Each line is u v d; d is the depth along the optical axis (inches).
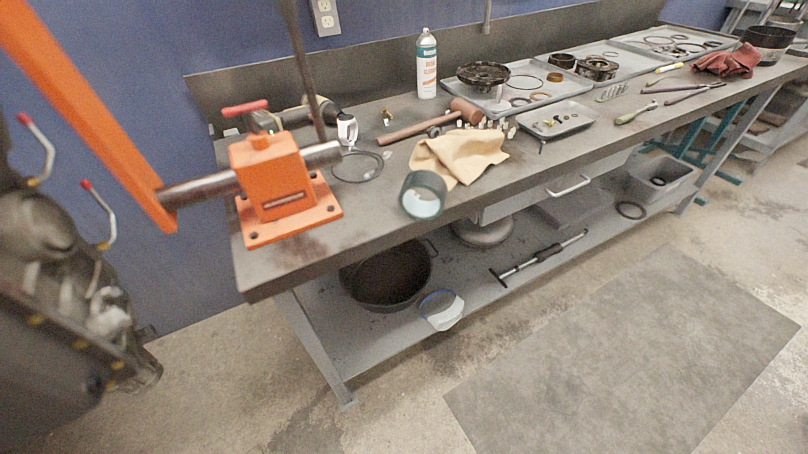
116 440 45.48
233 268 54.81
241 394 49.40
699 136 99.21
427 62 40.34
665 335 53.96
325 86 42.51
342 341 46.29
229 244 51.55
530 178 31.32
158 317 53.57
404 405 47.71
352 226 26.59
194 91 35.98
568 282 62.38
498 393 48.22
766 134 83.26
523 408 46.71
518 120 37.33
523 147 34.53
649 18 65.00
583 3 54.69
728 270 63.39
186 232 46.85
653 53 52.57
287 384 50.27
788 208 75.45
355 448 44.06
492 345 53.85
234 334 56.49
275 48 38.17
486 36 49.54
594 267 64.77
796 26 58.98
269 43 37.58
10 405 16.62
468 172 30.27
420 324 47.86
